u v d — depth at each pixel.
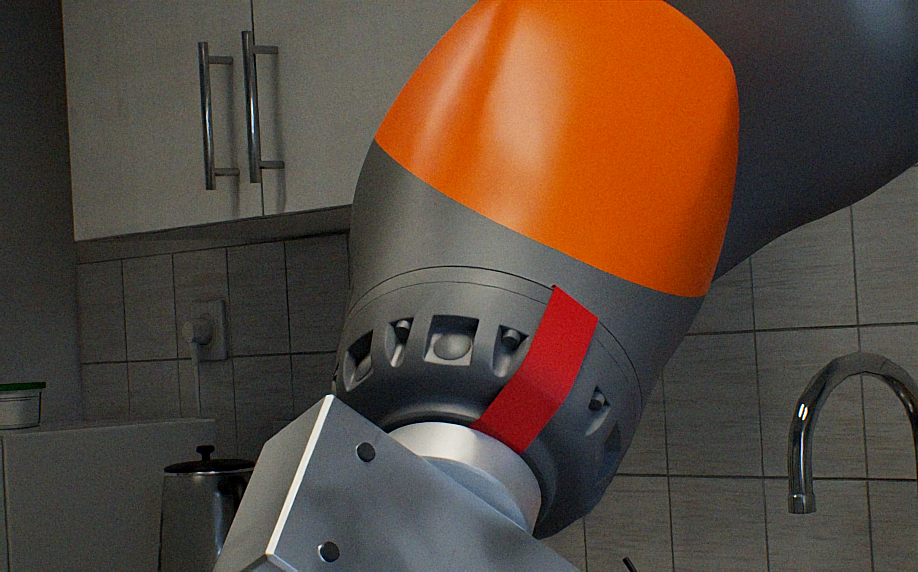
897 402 2.400
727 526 2.601
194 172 2.839
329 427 0.724
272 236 3.223
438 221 0.785
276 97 2.693
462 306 0.758
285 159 2.683
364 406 0.770
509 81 0.810
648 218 0.798
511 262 0.768
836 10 0.912
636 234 0.792
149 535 3.240
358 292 0.797
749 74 0.927
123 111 2.968
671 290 0.805
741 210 0.947
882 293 2.411
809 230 2.489
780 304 2.526
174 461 3.269
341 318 3.173
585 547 2.793
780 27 0.919
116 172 2.986
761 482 2.557
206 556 3.018
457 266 0.769
